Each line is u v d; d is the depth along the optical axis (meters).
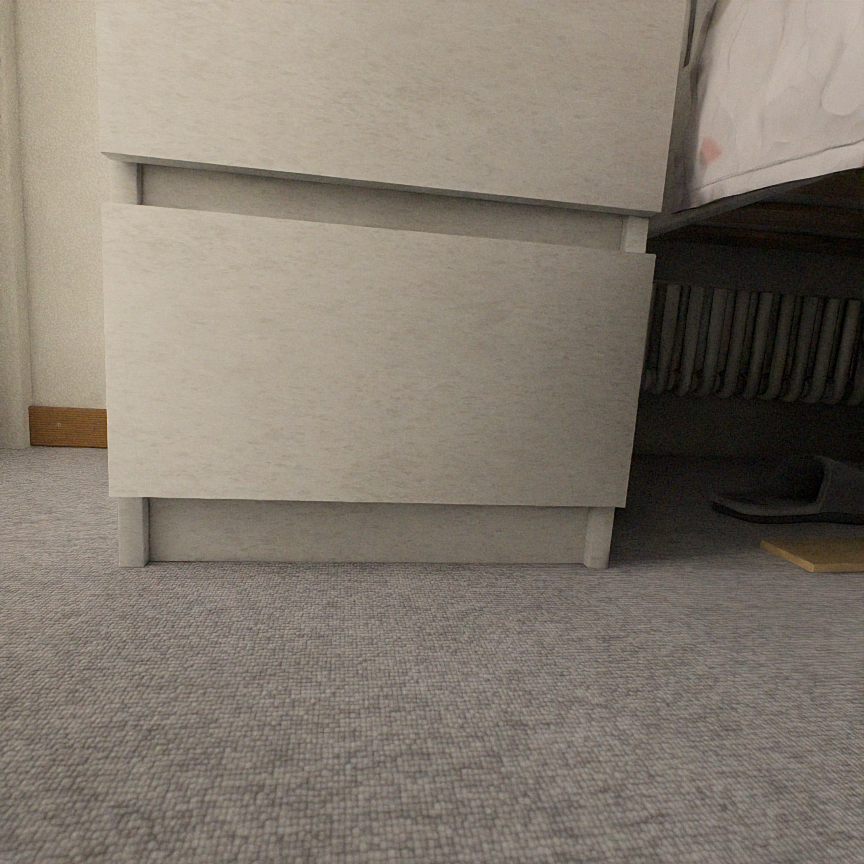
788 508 0.677
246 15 0.372
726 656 0.362
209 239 0.391
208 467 0.417
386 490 0.439
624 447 0.462
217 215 0.390
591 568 0.499
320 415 0.422
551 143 0.414
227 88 0.378
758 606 0.442
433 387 0.431
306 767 0.245
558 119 0.412
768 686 0.331
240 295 0.400
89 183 0.810
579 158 0.419
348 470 0.432
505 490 0.453
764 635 0.394
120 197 0.397
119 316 0.391
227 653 0.329
